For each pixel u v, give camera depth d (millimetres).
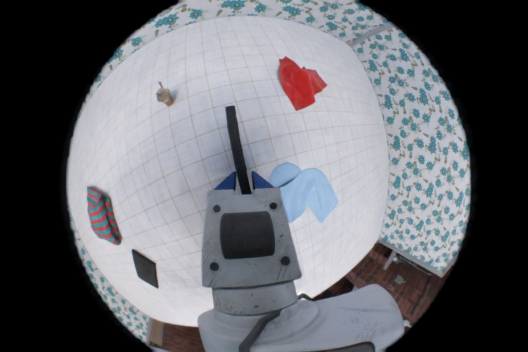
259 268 62
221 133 194
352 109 280
